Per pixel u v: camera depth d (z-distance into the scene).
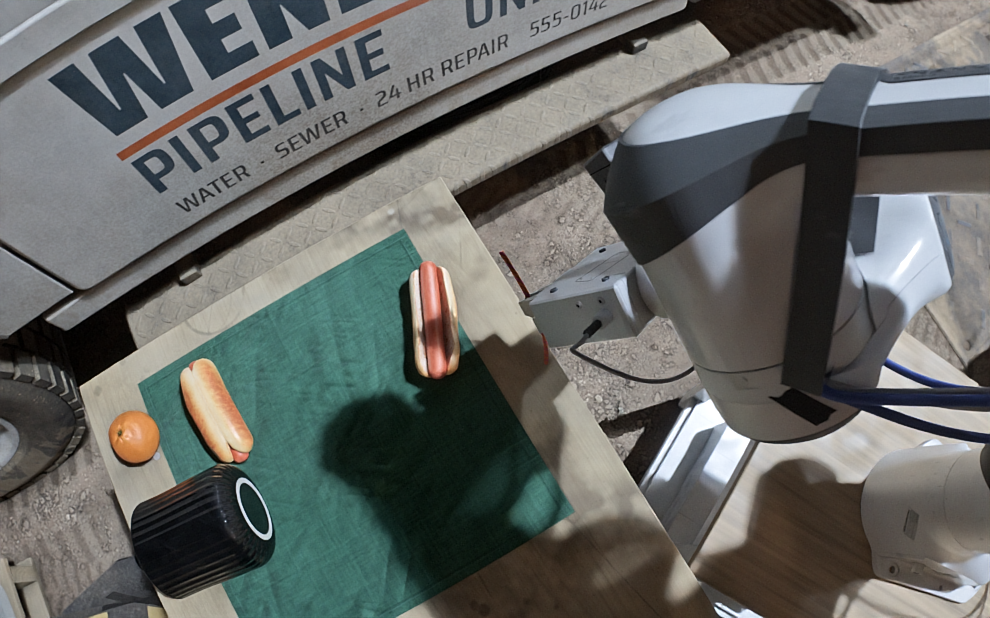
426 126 1.504
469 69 1.020
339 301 0.689
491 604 0.594
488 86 1.111
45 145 0.636
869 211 0.270
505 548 0.612
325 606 0.587
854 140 0.188
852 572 0.636
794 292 0.231
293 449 0.637
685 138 0.233
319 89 0.863
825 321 0.228
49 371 1.087
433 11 0.852
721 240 0.237
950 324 1.543
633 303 0.420
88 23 0.542
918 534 0.566
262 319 0.680
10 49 0.501
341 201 1.173
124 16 0.569
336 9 0.749
